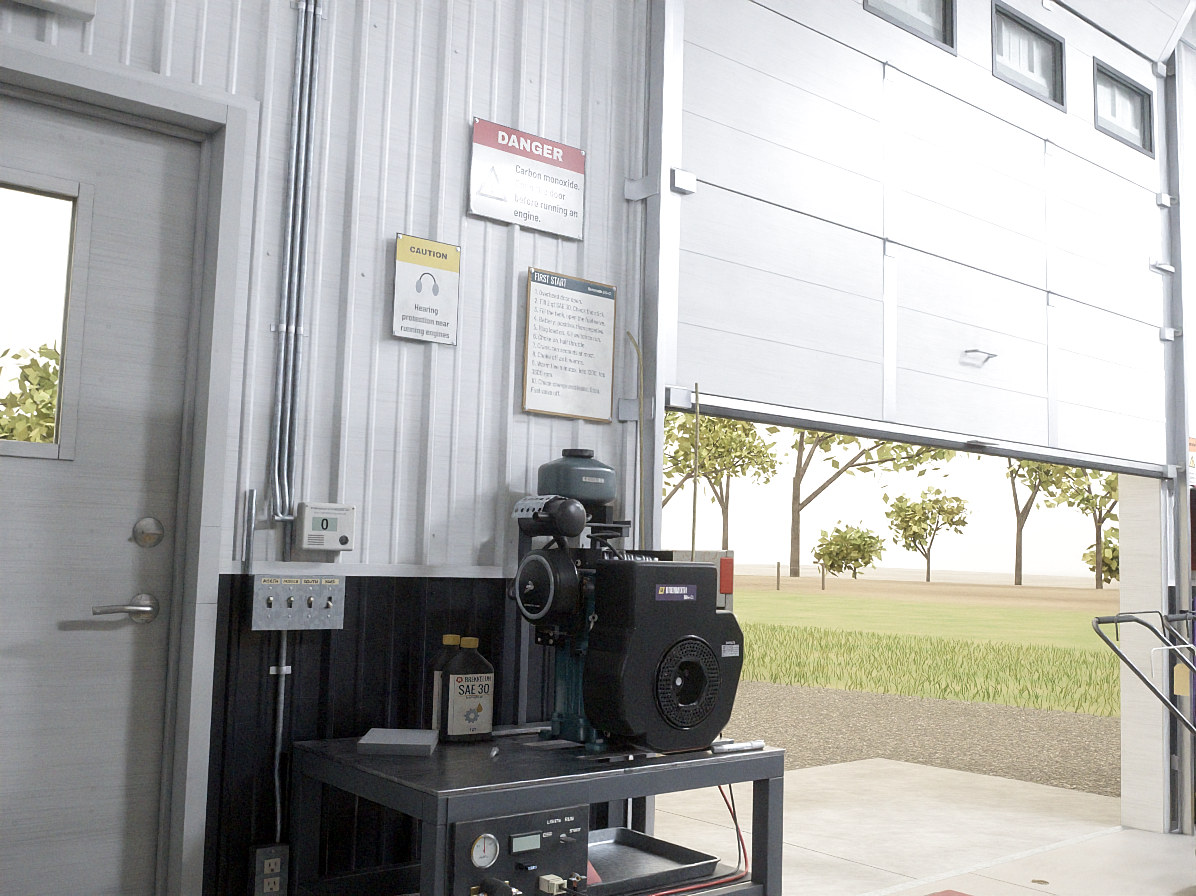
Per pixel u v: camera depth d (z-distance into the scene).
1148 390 4.975
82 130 2.380
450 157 2.854
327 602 2.513
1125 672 5.147
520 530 2.861
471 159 2.868
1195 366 5.447
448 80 2.840
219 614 2.402
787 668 12.464
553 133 3.064
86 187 2.374
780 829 2.540
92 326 2.372
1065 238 4.595
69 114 2.365
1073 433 4.546
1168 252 5.174
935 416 3.961
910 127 3.967
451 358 2.824
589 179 3.109
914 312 3.917
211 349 2.414
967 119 4.196
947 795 5.716
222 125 2.467
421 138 2.804
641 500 3.048
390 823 2.647
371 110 2.721
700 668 2.522
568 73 3.108
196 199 2.526
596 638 2.468
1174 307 5.183
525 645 2.831
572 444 3.040
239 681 2.442
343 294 2.638
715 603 2.561
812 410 3.561
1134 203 4.995
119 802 2.352
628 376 3.157
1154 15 5.041
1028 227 4.420
